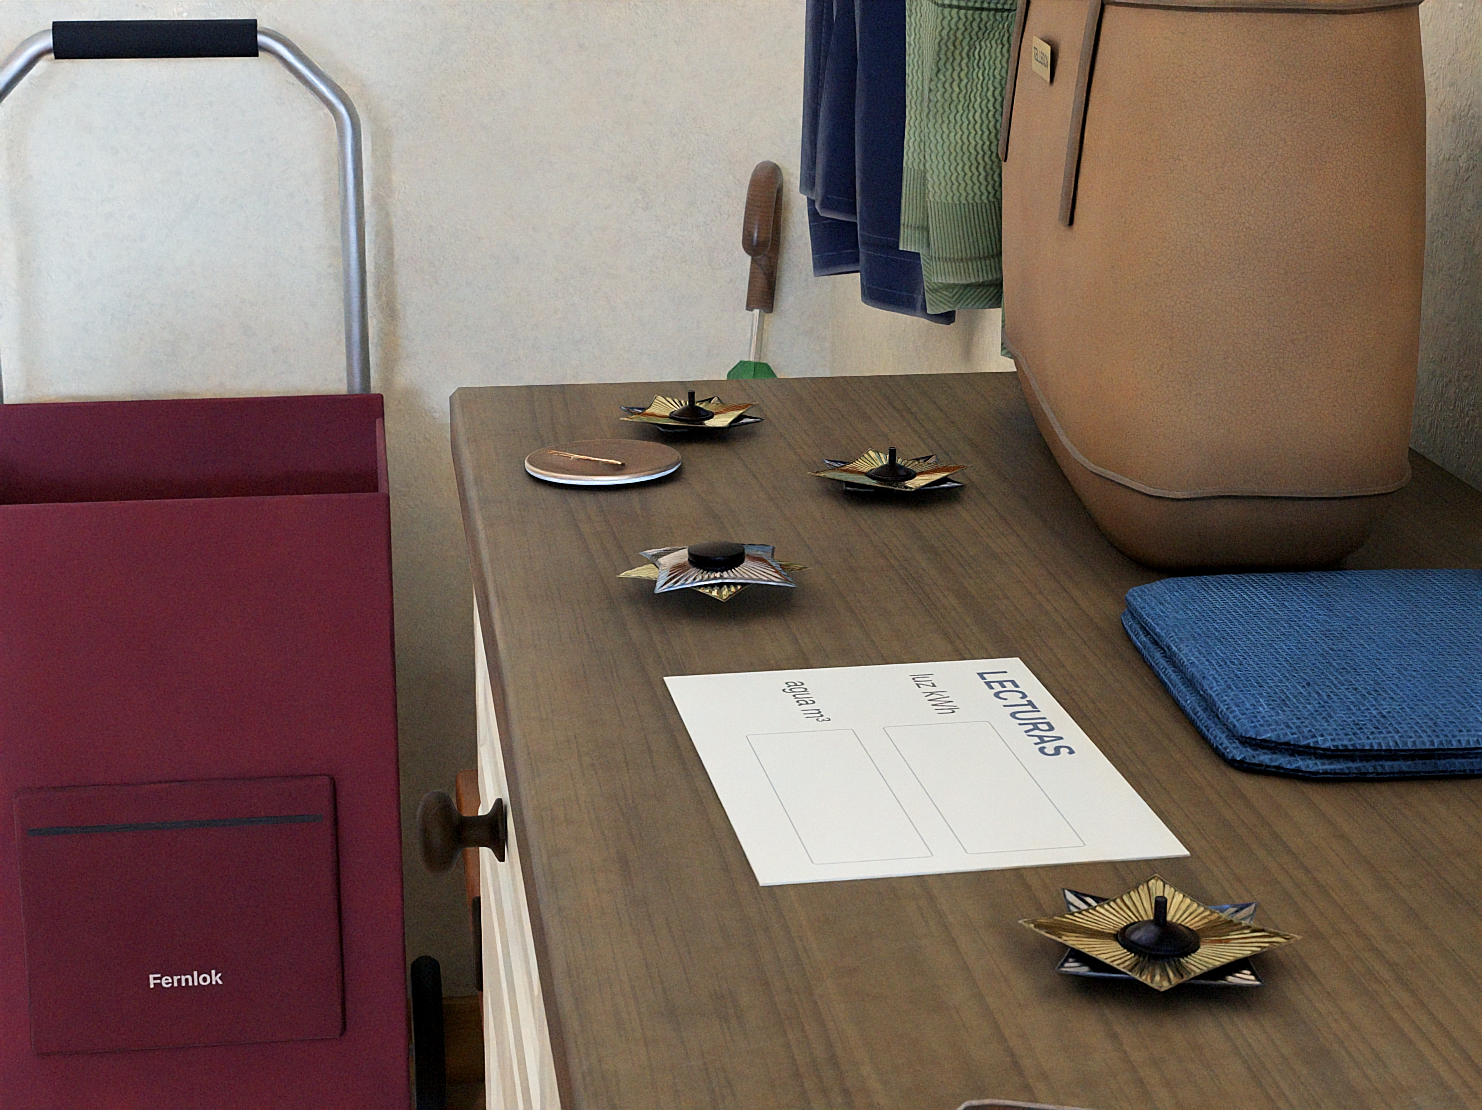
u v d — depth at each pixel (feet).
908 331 6.775
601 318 7.789
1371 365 2.688
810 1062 1.778
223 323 7.640
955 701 2.459
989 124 4.973
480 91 7.557
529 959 2.710
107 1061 6.900
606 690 2.491
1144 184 2.675
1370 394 2.693
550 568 2.869
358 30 7.463
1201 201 2.648
